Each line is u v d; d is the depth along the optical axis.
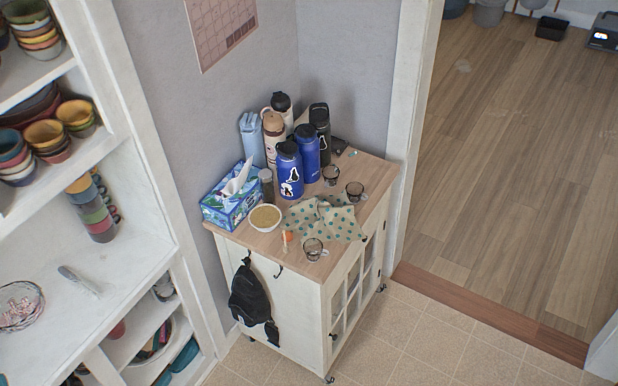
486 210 2.911
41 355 1.499
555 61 3.776
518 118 3.399
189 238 1.764
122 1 1.204
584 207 2.905
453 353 2.377
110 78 1.247
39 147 1.195
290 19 1.843
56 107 1.285
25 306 1.581
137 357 2.027
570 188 2.998
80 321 1.563
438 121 3.408
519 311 2.505
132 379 1.979
